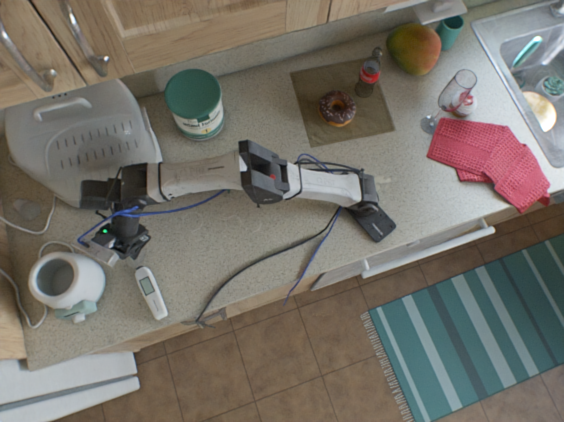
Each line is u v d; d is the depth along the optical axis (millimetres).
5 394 880
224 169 766
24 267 1020
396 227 1081
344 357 1850
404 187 1116
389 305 1920
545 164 1150
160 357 1825
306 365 1835
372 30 1241
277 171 827
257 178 761
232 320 1881
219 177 765
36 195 1075
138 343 1534
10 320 941
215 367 1820
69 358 962
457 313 1919
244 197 1092
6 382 896
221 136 1143
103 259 822
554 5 1299
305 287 1686
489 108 1197
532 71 1468
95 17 516
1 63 539
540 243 2033
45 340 971
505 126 1169
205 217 1072
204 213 1076
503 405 1813
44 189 1081
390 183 1118
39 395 1010
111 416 1749
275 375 1818
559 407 1818
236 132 1148
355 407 1791
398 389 1818
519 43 1310
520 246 2029
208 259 1040
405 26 1148
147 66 626
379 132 1161
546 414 1808
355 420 1776
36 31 506
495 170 1117
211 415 1763
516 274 1983
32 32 506
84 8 499
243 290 1020
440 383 1826
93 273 950
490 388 1827
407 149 1149
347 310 1911
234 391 1794
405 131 1166
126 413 1755
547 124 1354
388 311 1911
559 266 2001
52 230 1049
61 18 501
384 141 1154
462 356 1863
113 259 831
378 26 1232
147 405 1766
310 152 1137
